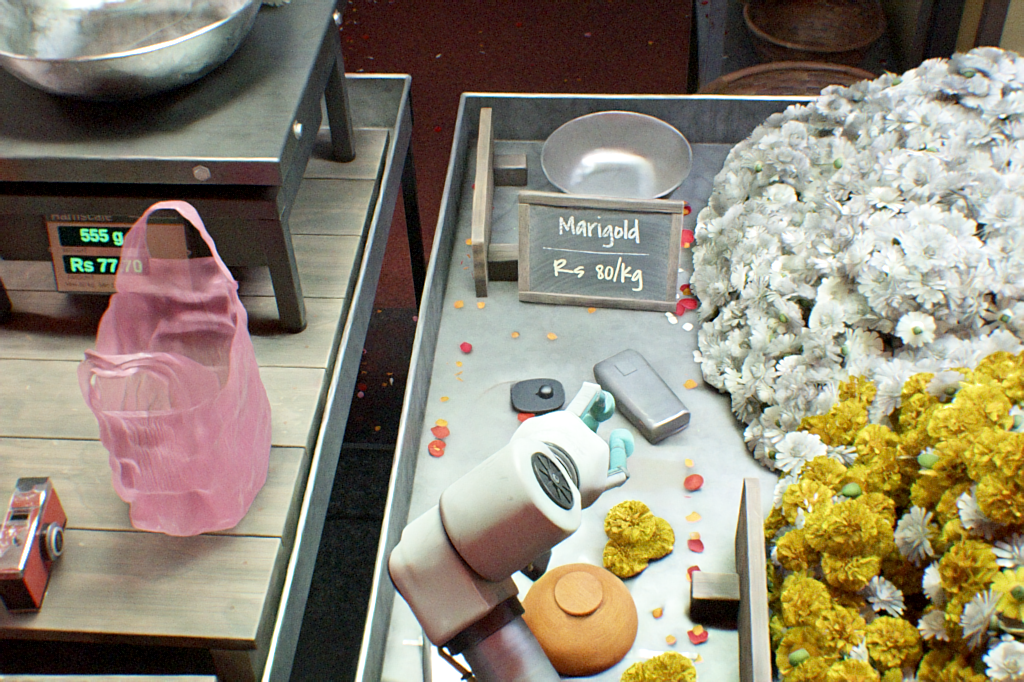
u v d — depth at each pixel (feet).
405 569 2.904
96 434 4.288
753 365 4.602
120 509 4.045
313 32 4.616
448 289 5.334
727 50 8.921
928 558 3.789
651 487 4.554
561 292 5.210
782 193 5.131
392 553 2.946
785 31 8.781
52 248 4.438
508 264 5.282
